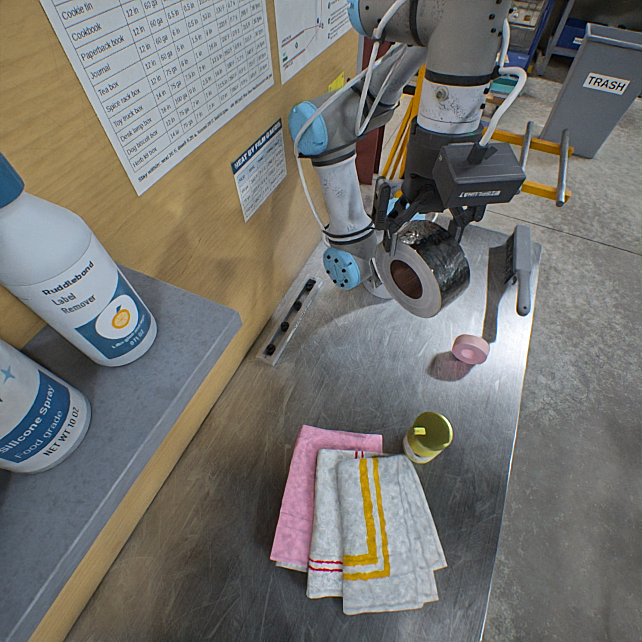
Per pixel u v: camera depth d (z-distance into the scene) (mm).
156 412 256
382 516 533
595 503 1330
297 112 497
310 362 724
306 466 582
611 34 2216
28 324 285
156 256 395
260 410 667
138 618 491
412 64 453
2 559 204
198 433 642
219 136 421
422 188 398
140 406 259
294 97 548
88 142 278
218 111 403
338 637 482
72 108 258
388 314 792
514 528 1285
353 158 548
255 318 710
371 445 611
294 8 463
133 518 540
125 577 518
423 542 538
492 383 700
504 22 280
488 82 315
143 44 290
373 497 542
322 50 574
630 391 1589
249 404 673
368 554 502
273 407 670
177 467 608
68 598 453
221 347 301
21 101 226
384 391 690
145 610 496
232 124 435
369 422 655
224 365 653
